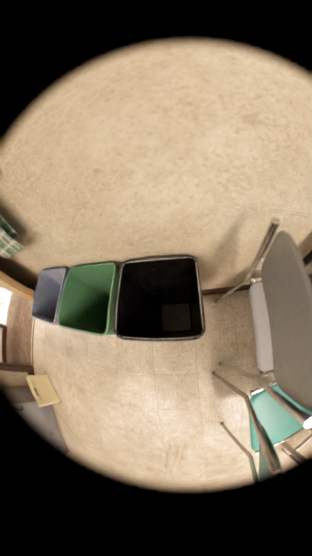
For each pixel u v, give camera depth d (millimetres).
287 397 291
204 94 96
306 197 275
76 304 482
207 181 263
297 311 194
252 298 554
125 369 712
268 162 208
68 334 792
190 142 182
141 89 76
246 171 237
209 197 303
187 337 352
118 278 445
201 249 499
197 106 118
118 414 492
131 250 465
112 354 762
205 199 308
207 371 722
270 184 260
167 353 792
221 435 415
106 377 657
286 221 375
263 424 237
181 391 647
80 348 748
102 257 482
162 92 89
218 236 439
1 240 142
